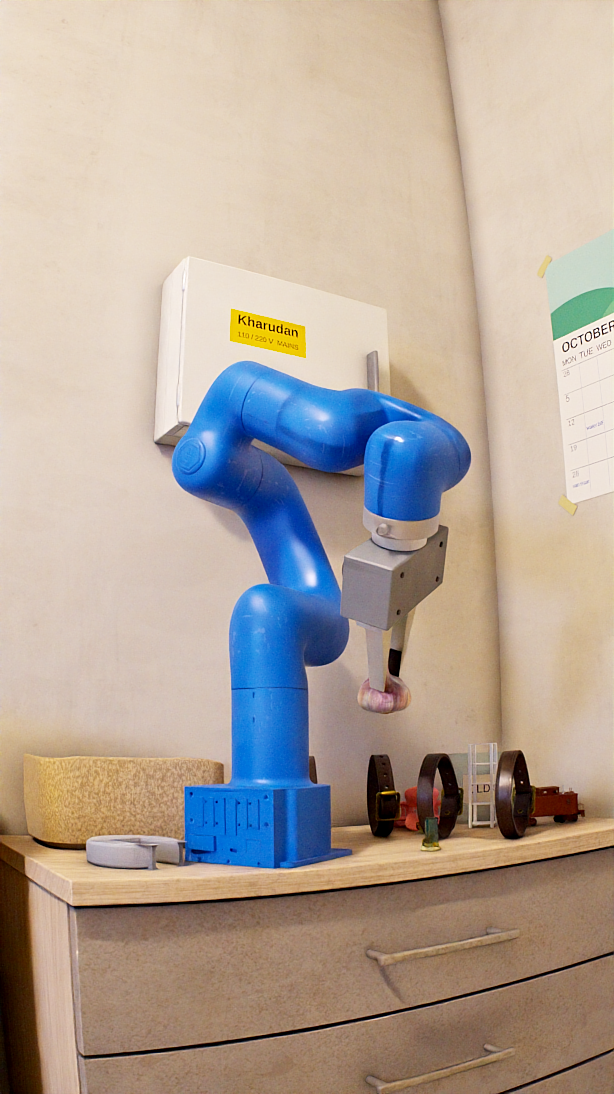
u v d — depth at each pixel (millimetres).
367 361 1330
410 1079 785
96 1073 669
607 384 1324
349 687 1319
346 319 1330
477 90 1656
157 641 1179
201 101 1385
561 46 1439
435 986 864
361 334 1339
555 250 1443
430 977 863
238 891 764
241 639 914
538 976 943
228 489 1011
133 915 722
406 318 1518
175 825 961
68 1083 700
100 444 1188
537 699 1394
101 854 787
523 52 1534
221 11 1451
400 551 906
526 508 1463
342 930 822
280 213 1422
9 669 1068
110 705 1128
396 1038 828
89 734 1106
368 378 1323
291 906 801
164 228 1302
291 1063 764
